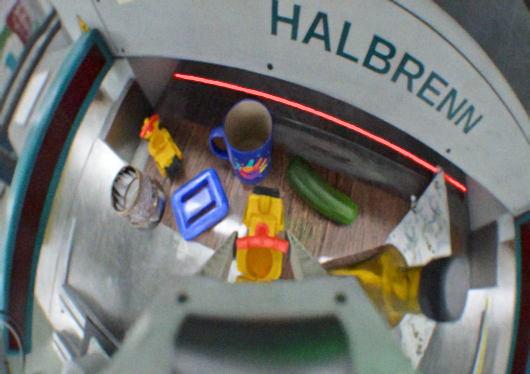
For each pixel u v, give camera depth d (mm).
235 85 440
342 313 70
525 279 115
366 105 225
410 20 119
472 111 137
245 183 364
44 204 187
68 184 371
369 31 150
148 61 355
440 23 102
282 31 189
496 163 153
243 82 440
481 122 136
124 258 323
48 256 308
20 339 98
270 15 177
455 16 84
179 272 320
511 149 118
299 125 403
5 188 1338
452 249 314
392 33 139
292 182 322
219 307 75
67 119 214
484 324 237
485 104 118
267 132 337
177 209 329
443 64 128
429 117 186
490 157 156
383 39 149
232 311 74
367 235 334
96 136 413
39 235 177
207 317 53
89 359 185
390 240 327
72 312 249
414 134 220
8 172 1172
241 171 323
